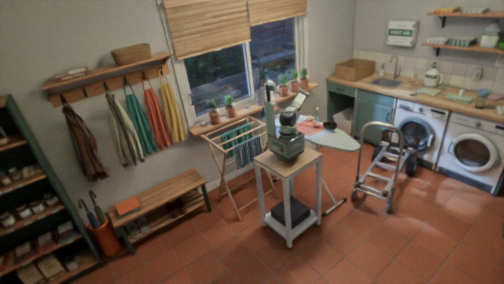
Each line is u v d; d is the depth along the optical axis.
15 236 2.427
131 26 2.421
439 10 2.986
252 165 3.909
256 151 2.861
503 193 2.916
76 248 2.806
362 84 3.785
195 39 2.751
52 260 2.509
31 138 2.115
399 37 3.568
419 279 2.240
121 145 2.634
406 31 3.467
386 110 3.579
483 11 2.695
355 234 2.726
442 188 3.110
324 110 4.458
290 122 2.207
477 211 2.758
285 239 2.786
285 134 2.279
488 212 2.727
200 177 3.130
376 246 2.573
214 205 3.360
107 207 2.879
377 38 3.939
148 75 2.640
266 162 2.439
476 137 2.806
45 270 2.493
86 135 2.386
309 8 3.537
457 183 3.146
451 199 2.948
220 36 2.897
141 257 2.805
